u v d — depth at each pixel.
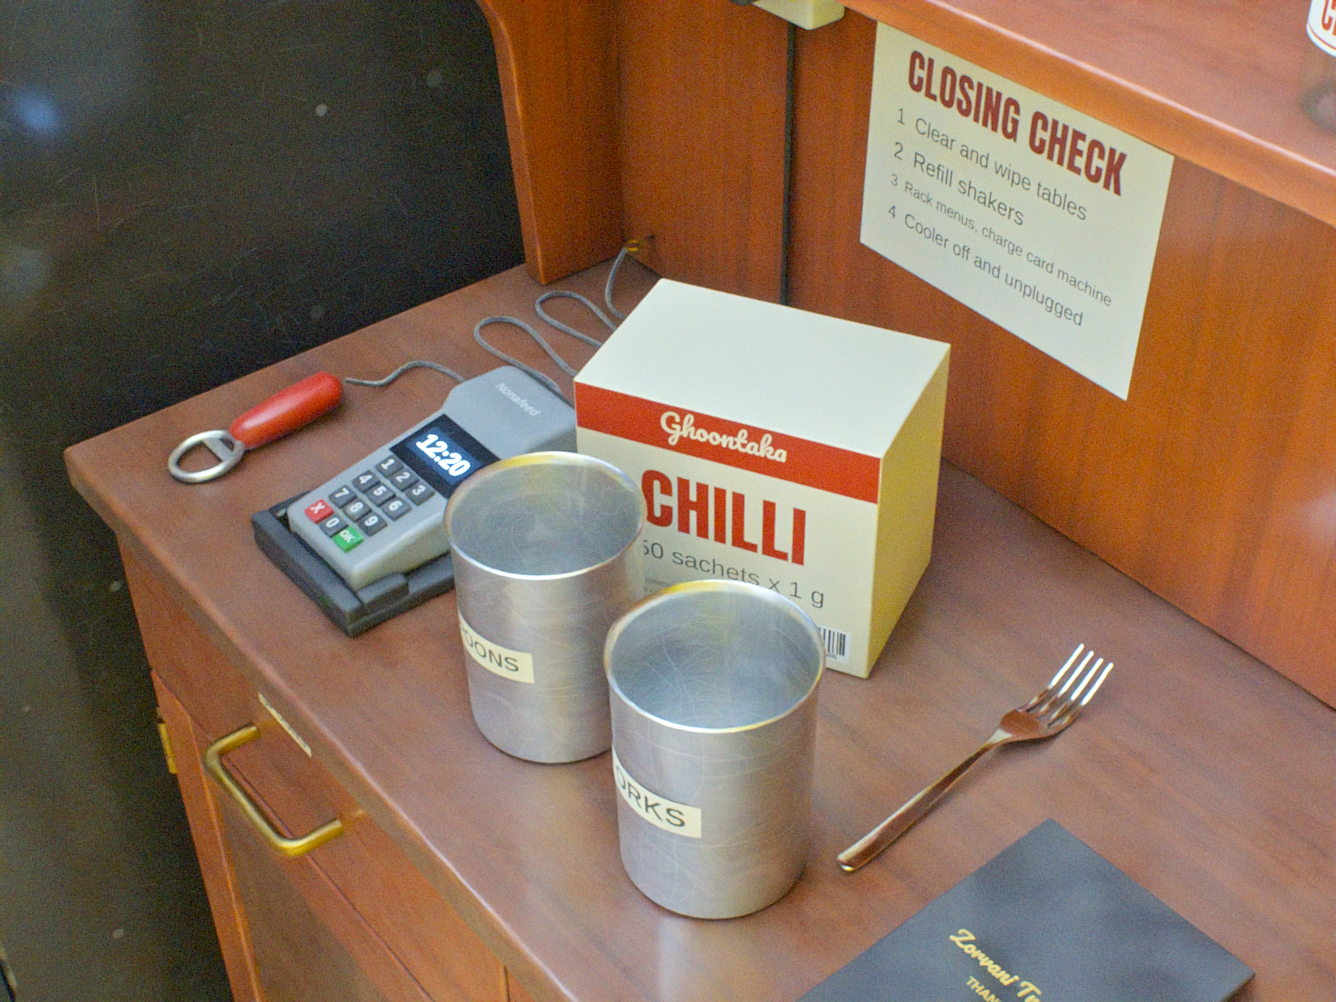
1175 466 0.994
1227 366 0.936
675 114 1.233
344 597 1.024
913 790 0.934
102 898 1.492
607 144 1.292
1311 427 0.909
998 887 0.864
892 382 0.955
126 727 1.419
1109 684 0.992
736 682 0.896
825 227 1.153
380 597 1.028
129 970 1.552
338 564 1.041
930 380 0.959
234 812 1.249
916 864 0.896
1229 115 0.661
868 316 1.154
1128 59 0.699
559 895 0.884
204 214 1.243
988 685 0.993
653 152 1.272
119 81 1.157
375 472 1.084
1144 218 0.940
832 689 0.992
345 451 1.169
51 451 1.257
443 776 0.946
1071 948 0.836
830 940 0.860
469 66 1.322
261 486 1.141
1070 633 1.024
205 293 1.274
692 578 1.009
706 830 0.829
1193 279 0.931
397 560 1.044
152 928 1.545
